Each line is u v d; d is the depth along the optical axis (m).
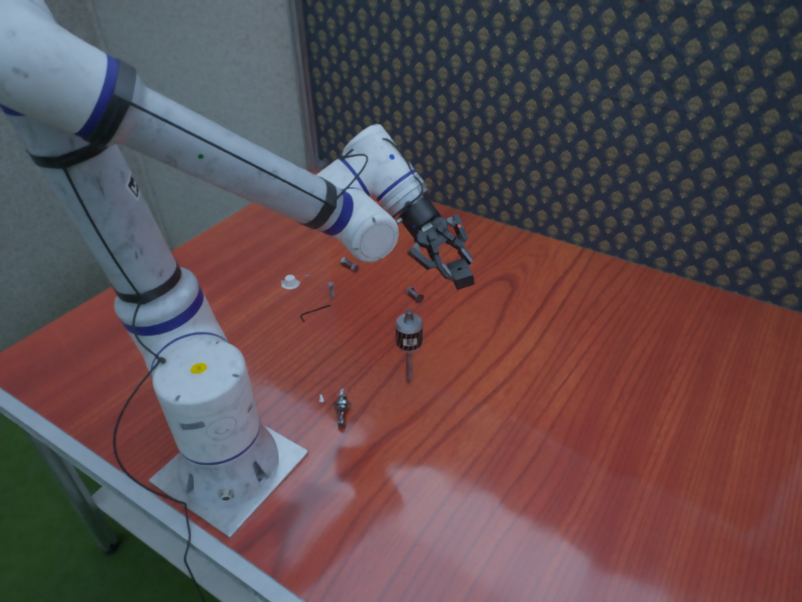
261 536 1.115
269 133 2.426
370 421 1.323
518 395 1.378
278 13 2.069
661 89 1.479
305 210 0.990
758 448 1.259
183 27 2.362
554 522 1.131
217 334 1.163
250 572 1.066
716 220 1.580
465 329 1.558
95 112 0.738
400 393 1.386
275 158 0.939
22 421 1.341
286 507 1.161
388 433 1.297
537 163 1.772
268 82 2.273
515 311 1.612
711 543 1.097
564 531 1.116
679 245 1.672
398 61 1.842
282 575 1.057
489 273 1.748
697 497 1.170
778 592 1.030
